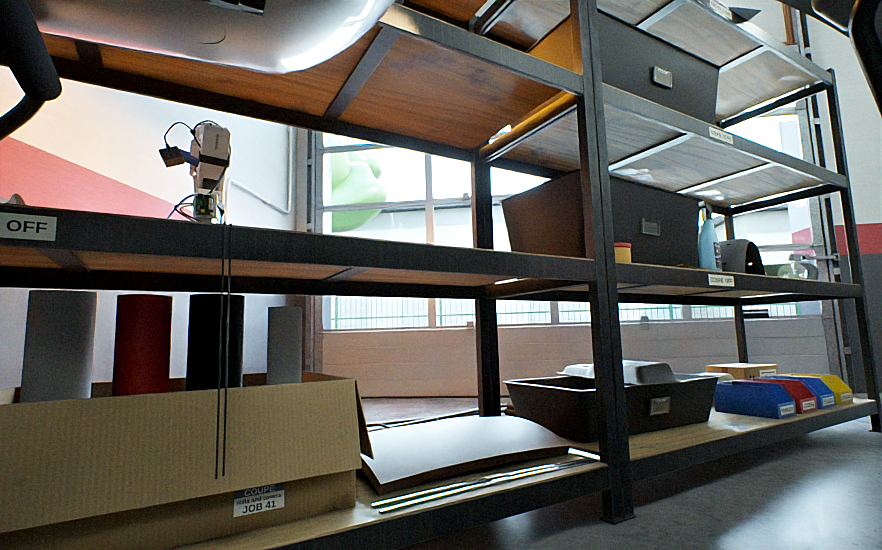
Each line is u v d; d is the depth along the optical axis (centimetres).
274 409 87.4
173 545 77.9
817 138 365.5
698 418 171.7
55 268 112.8
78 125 204.0
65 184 196.6
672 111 156.3
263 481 82.4
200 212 91.9
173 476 76.0
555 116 146.7
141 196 238.8
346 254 90.6
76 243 68.9
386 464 107.4
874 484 144.1
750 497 135.7
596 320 126.3
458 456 114.2
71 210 69.3
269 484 82.8
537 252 167.6
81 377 91.6
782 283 182.3
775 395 189.9
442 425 134.3
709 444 144.7
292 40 62.9
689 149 188.6
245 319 332.1
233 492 83.5
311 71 127.3
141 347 91.2
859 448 187.6
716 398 196.2
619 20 156.7
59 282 112.9
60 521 67.4
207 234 78.2
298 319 110.0
